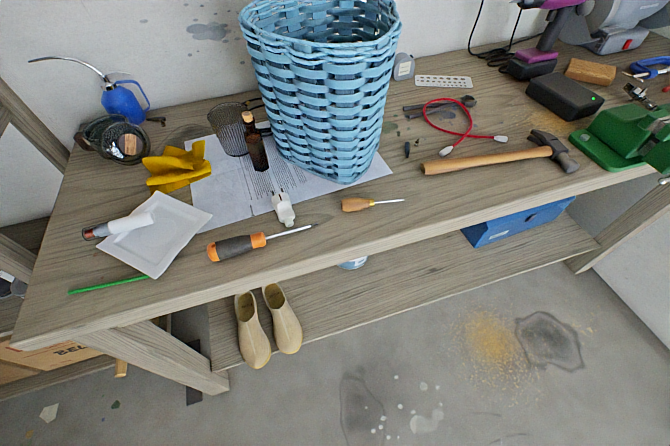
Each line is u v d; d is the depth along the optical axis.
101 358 1.157
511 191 0.621
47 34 0.675
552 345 1.249
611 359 1.209
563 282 1.410
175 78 0.821
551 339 1.263
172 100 0.863
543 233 1.320
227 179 0.672
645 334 1.260
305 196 0.633
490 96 0.827
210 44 0.783
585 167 0.653
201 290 0.517
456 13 0.910
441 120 0.772
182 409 1.164
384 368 1.222
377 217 0.594
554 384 1.165
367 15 0.592
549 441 1.061
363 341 1.288
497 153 0.660
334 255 0.555
